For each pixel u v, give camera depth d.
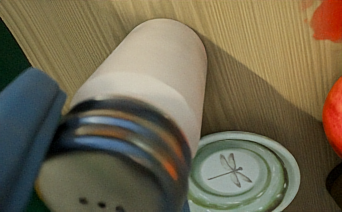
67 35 0.145
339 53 0.131
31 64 0.158
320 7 0.120
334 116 0.117
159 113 0.054
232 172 0.172
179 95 0.064
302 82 0.142
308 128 0.157
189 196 0.181
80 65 0.154
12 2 0.139
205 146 0.161
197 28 0.134
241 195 0.182
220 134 0.141
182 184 0.052
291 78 0.141
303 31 0.127
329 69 0.136
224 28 0.132
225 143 0.159
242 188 0.179
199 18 0.131
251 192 0.179
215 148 0.163
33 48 0.152
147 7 0.131
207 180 0.180
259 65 0.140
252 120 0.159
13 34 0.149
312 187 0.182
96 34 0.142
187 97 0.067
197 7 0.128
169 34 0.101
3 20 0.145
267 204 0.173
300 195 0.188
